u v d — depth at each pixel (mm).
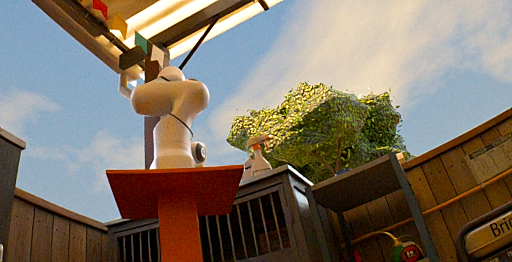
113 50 3171
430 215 1409
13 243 1077
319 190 1295
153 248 1628
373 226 1503
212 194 1003
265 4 3171
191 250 838
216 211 1100
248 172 1606
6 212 723
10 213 731
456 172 1472
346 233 1462
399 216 1471
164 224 879
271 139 10301
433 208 1396
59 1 2764
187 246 845
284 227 1615
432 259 949
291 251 1116
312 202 1253
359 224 1527
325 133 9701
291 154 10055
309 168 11330
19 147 867
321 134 9648
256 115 12037
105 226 1458
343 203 1460
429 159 1566
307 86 10873
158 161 943
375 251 1416
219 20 3263
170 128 1098
